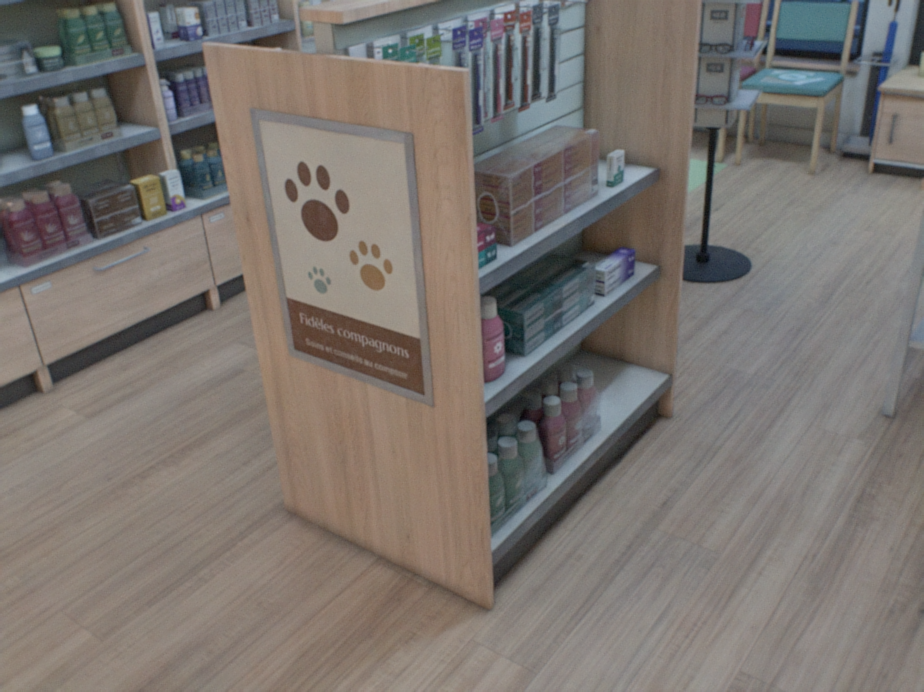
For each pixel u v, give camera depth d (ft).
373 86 5.820
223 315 12.449
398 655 7.004
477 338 6.201
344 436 7.580
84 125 10.909
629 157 8.715
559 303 7.779
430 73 5.507
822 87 15.680
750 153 17.611
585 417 8.344
